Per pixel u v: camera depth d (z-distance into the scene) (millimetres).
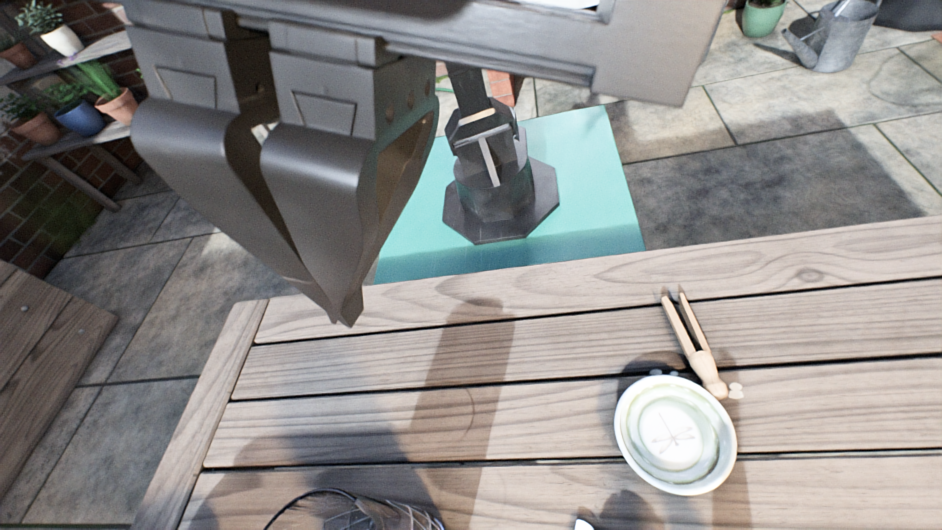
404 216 722
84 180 2330
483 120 538
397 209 118
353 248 88
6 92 2043
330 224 82
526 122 804
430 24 62
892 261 400
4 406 1367
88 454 1366
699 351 372
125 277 1926
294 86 70
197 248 1930
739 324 398
